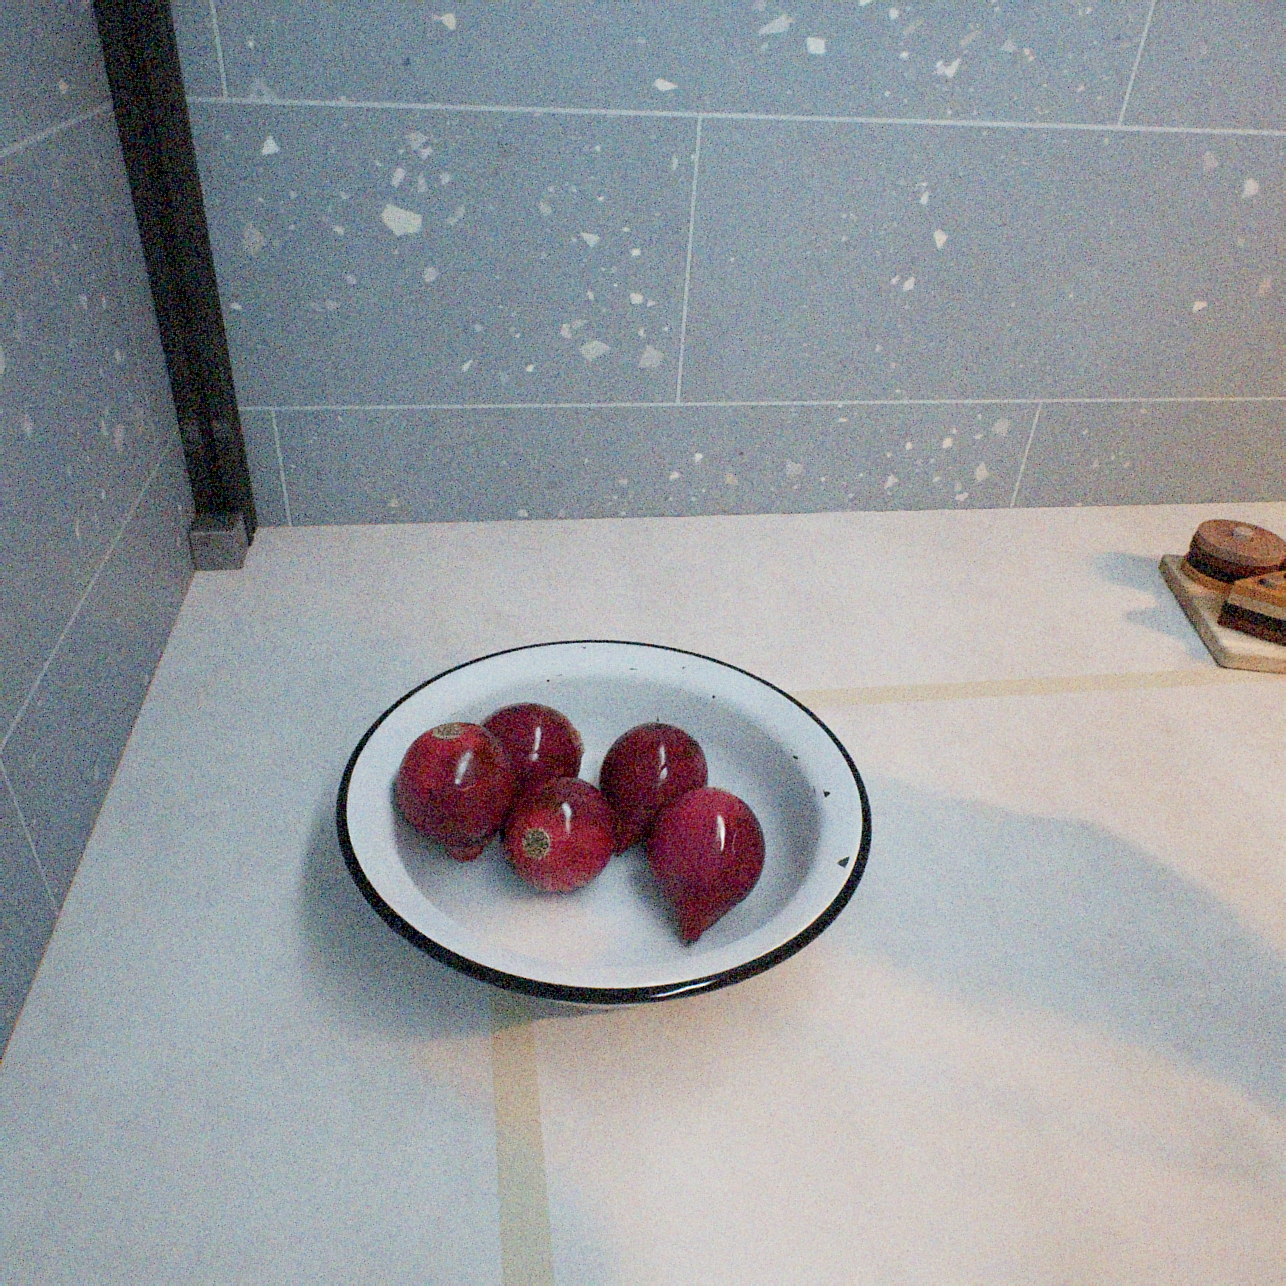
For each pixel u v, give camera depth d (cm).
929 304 89.5
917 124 81.1
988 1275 41.4
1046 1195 44.2
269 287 81.0
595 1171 44.2
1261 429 101.5
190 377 80.6
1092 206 86.7
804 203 83.2
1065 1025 51.5
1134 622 84.8
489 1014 50.5
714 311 87.1
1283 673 78.9
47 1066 47.2
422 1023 49.9
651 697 65.4
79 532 59.9
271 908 55.5
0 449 50.1
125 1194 42.5
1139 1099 48.2
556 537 92.8
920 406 94.8
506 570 87.4
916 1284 40.9
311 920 54.9
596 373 88.6
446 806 52.3
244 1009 50.2
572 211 81.0
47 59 58.2
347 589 83.7
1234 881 60.4
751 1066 48.8
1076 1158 45.7
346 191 77.9
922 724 71.8
